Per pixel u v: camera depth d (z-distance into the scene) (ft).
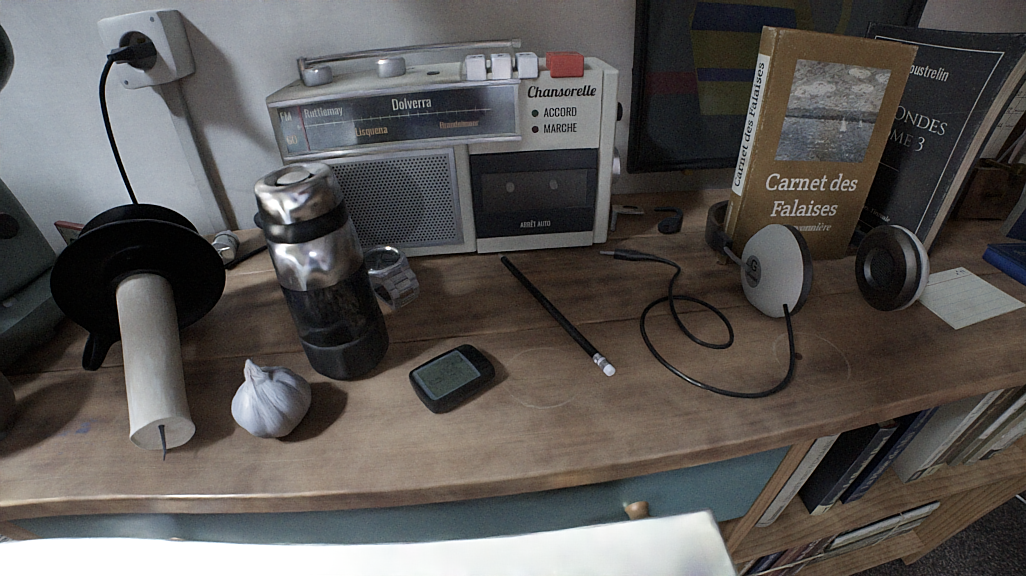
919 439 1.676
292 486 0.808
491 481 0.827
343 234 0.861
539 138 1.242
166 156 1.531
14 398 0.882
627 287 1.309
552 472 0.836
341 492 0.803
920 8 1.455
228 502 0.791
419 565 0.587
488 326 1.186
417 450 0.880
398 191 1.294
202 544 0.592
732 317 1.182
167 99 1.379
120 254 0.962
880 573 2.487
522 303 1.262
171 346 0.910
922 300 1.196
